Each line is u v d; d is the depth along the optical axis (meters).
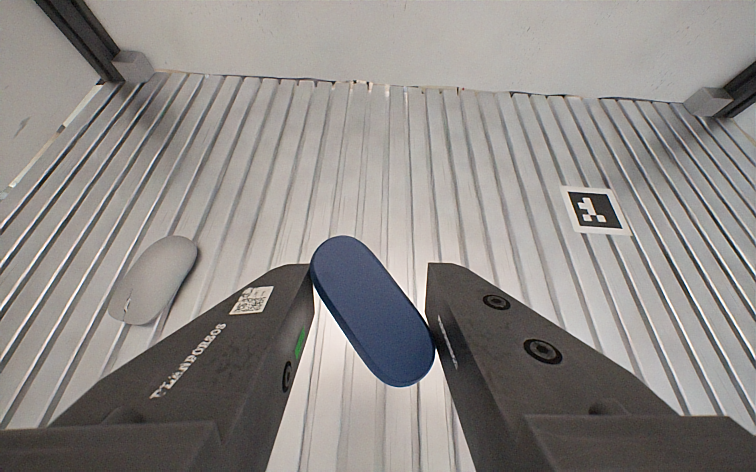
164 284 0.293
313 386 0.279
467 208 0.382
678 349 0.300
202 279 0.317
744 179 0.432
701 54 0.452
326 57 0.479
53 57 0.417
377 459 0.252
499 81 0.502
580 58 0.464
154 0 0.414
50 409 0.255
